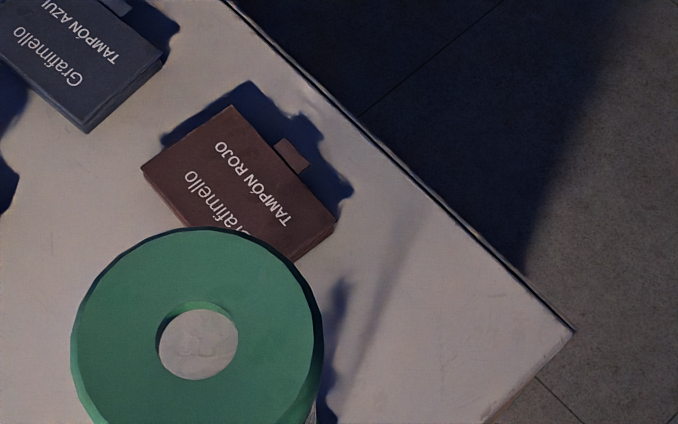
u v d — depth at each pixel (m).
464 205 1.430
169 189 0.589
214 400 0.287
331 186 0.612
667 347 1.358
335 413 0.558
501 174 1.451
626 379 1.340
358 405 0.561
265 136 0.624
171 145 0.601
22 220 0.597
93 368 0.289
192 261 0.303
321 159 0.619
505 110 1.492
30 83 0.622
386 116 1.482
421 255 0.596
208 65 0.642
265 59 0.645
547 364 1.344
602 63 1.529
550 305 0.588
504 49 1.533
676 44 1.546
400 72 1.512
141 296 0.299
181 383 0.290
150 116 0.627
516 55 1.530
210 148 0.600
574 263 1.401
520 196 1.439
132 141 0.620
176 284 0.301
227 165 0.596
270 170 0.596
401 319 0.581
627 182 1.452
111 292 0.298
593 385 1.335
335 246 0.597
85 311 0.295
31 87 0.626
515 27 1.549
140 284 0.300
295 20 1.542
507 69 1.520
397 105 1.490
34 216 0.598
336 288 0.587
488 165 1.456
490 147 1.468
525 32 1.546
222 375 0.291
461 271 0.593
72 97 0.611
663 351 1.356
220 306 0.299
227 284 0.301
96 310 0.296
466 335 0.578
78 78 0.616
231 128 0.606
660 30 1.555
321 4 1.555
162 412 0.285
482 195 1.437
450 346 0.575
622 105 1.502
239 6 1.549
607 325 1.368
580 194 1.443
